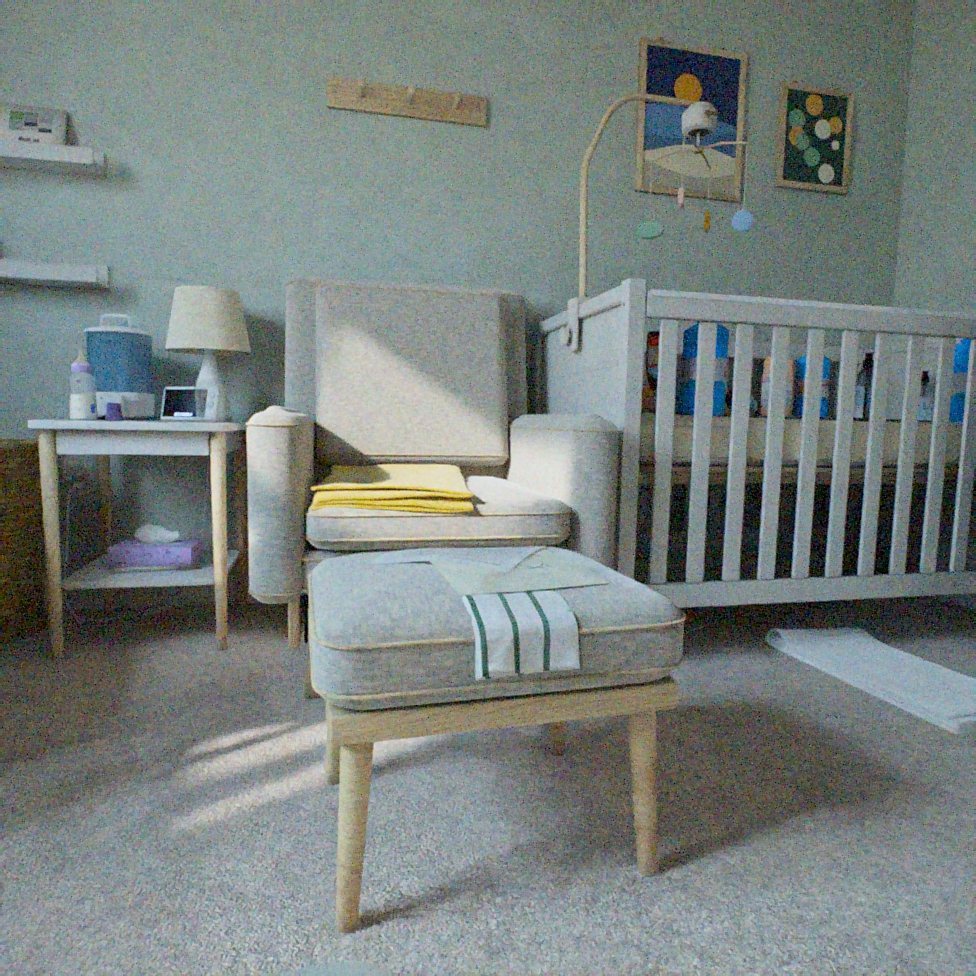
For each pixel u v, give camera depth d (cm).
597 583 87.2
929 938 78.5
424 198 214.4
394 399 189.5
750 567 254.4
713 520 244.9
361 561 97.9
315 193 206.8
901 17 246.2
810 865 91.4
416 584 83.5
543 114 220.1
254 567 132.1
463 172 216.3
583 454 144.9
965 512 179.6
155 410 203.0
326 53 203.3
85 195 192.7
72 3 187.0
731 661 170.3
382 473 163.7
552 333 210.6
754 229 241.6
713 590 163.9
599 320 172.8
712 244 238.5
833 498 169.7
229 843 93.5
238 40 197.5
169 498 206.5
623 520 156.5
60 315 194.5
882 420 170.5
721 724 134.3
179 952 74.2
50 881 84.9
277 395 210.5
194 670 156.4
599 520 145.9
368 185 210.1
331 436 184.6
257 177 202.6
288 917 79.9
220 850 92.0
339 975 70.8
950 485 224.9
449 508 135.6
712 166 234.1
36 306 192.9
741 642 185.3
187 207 199.1
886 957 75.6
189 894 83.3
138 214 196.4
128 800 103.3
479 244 219.9
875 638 191.2
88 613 198.5
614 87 224.5
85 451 158.2
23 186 189.0
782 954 75.8
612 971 73.0
